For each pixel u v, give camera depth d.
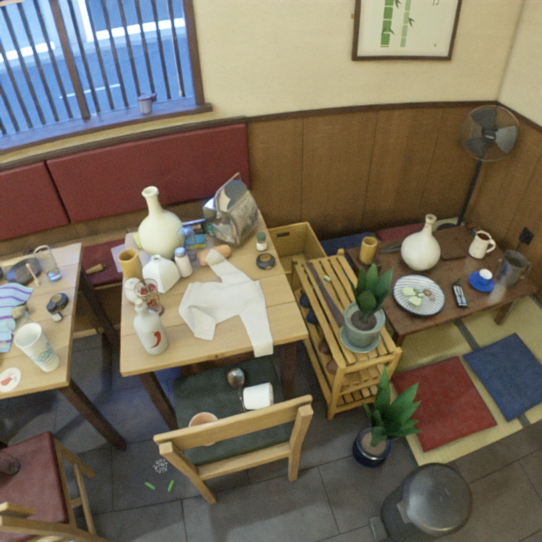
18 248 1.976
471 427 1.539
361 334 1.309
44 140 1.567
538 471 1.396
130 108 1.739
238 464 1.160
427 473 1.125
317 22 1.569
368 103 1.925
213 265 1.404
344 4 1.530
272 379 1.342
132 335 1.186
